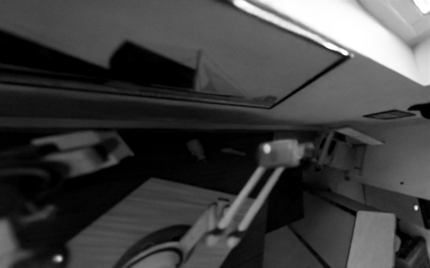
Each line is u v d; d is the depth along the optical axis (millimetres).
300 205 871
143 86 404
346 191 1912
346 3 340
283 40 246
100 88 405
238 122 1195
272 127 1414
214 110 752
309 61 315
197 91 459
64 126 758
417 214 1509
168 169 503
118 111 688
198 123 1086
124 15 188
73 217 379
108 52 257
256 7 189
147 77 354
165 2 173
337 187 1847
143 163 475
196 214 498
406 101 743
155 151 498
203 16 194
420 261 1695
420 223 1475
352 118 1258
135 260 352
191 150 520
